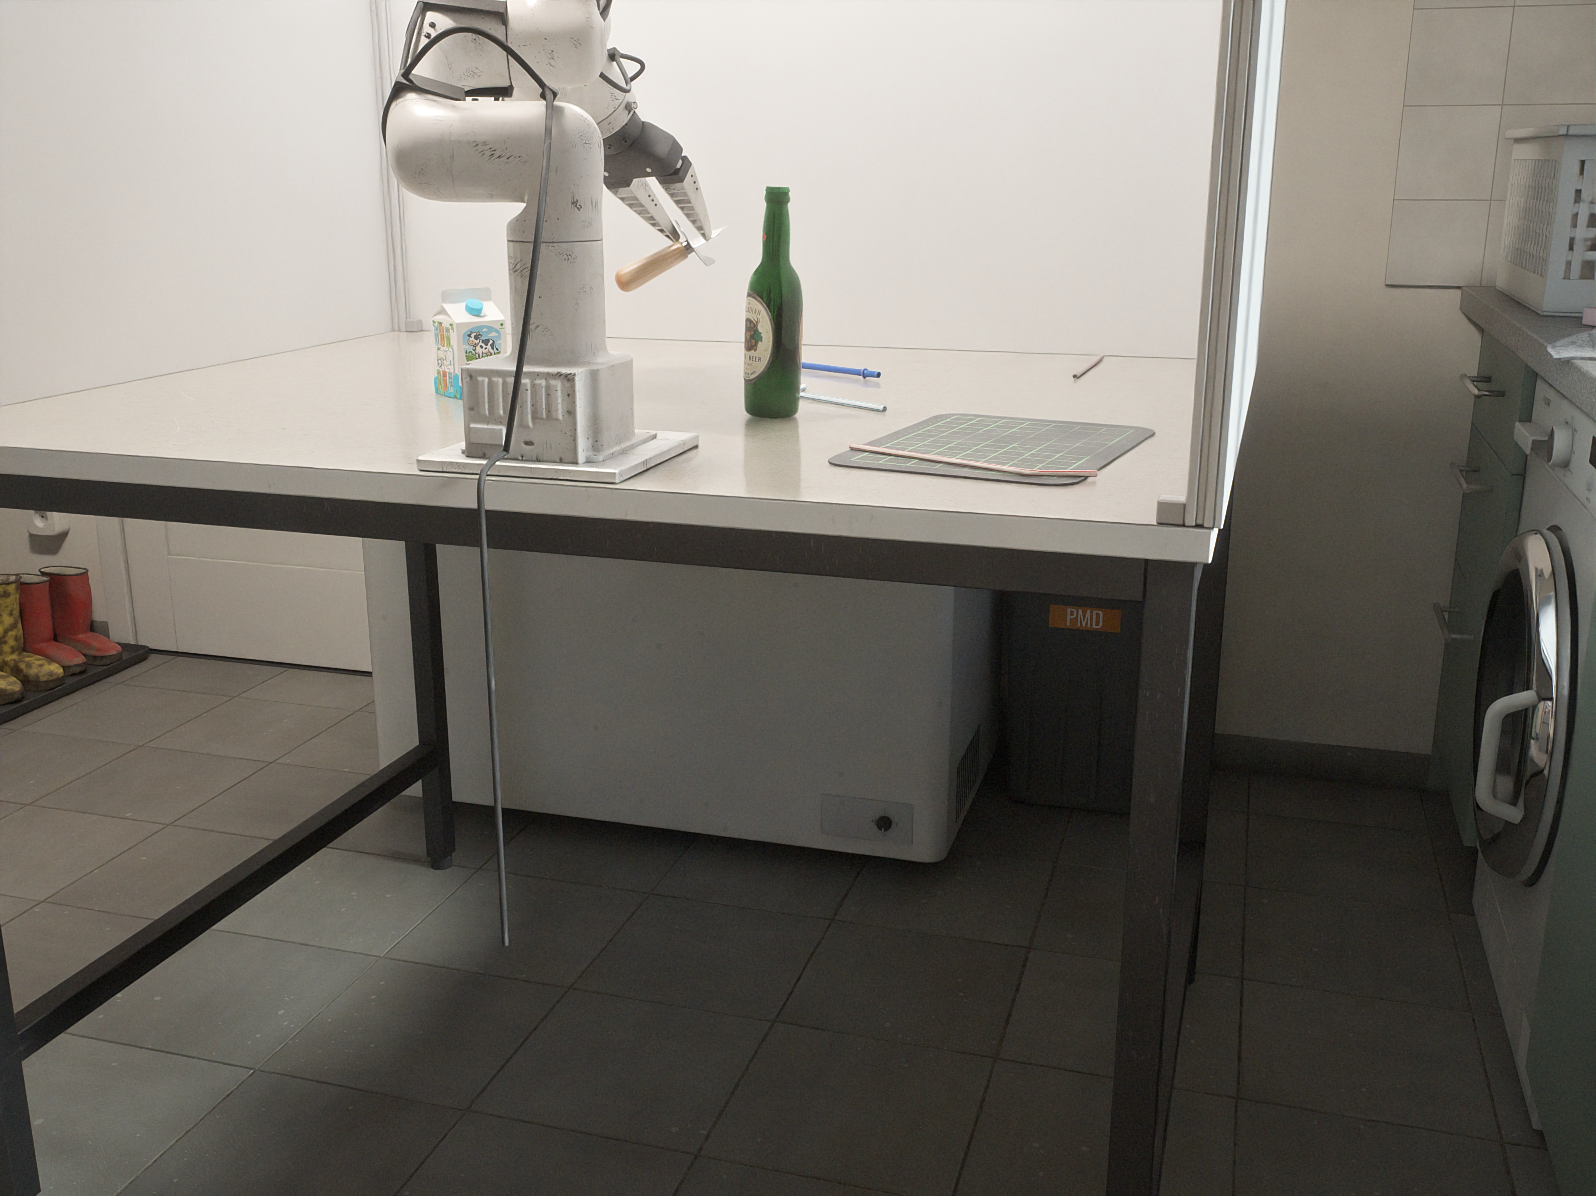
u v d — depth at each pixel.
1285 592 2.812
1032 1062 1.979
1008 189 2.001
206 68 1.874
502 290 2.261
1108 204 1.968
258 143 1.978
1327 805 2.762
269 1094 1.914
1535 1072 1.728
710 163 2.115
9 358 1.621
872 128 2.035
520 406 1.251
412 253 2.290
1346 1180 1.751
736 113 2.086
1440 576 2.726
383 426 1.493
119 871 2.512
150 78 1.785
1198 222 1.940
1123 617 2.615
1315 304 2.670
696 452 1.360
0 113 1.584
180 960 2.233
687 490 1.205
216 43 1.887
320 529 1.323
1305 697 2.851
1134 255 1.974
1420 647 2.767
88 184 1.707
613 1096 1.909
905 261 2.067
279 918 2.356
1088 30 1.922
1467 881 2.472
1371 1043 2.021
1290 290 2.676
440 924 2.337
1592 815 1.560
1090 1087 1.926
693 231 2.147
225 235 1.932
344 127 2.153
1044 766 2.735
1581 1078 1.519
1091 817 2.713
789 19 2.032
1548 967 1.705
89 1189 1.739
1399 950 2.258
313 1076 1.951
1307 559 2.785
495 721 1.259
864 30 2.006
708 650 2.457
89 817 2.718
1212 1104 1.891
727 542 1.208
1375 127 2.571
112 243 1.748
